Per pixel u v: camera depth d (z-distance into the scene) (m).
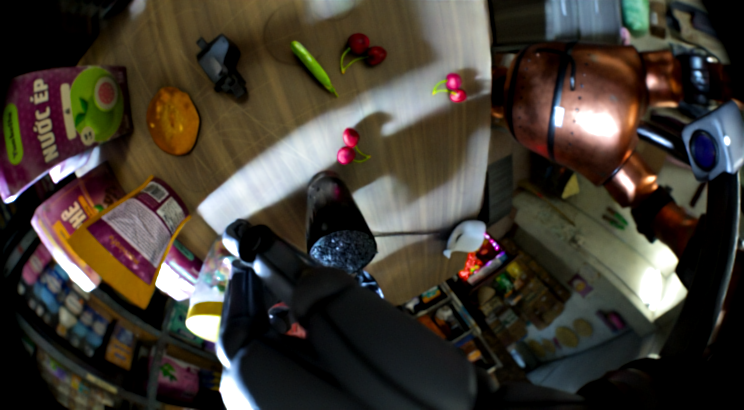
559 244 1.578
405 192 0.333
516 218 2.242
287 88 0.187
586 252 1.261
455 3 0.180
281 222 0.276
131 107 0.103
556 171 1.973
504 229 2.567
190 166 0.180
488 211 2.125
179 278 0.206
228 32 0.126
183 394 0.359
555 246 1.643
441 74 0.239
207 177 0.198
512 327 2.232
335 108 0.220
